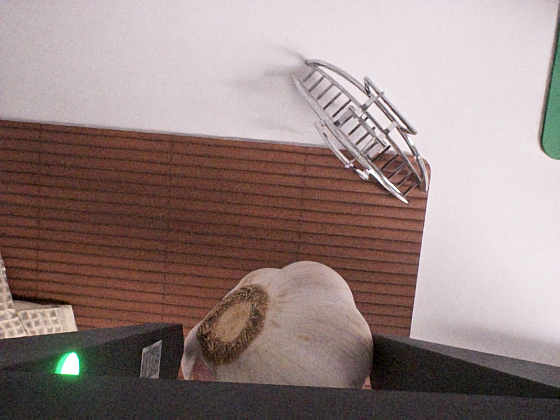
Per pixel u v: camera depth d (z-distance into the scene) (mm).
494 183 293
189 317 309
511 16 279
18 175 301
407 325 303
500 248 298
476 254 299
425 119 289
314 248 299
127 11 289
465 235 298
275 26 286
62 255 307
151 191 299
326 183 293
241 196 297
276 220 298
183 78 293
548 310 302
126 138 295
